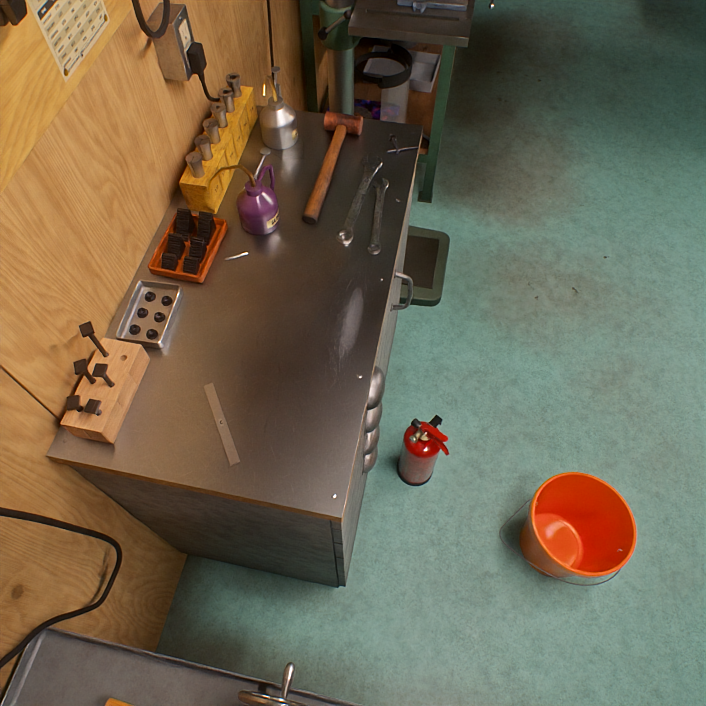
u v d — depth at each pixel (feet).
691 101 8.806
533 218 7.659
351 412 3.050
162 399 3.116
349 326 3.329
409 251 7.199
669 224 7.549
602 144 8.362
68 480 3.231
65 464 3.174
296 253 3.619
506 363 6.542
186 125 3.929
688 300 6.925
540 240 7.461
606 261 7.259
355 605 5.282
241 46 4.664
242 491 2.845
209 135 3.738
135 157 3.349
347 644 5.119
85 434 2.945
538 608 5.232
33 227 2.593
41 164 2.574
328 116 4.103
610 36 9.718
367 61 8.024
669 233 7.470
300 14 6.003
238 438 2.989
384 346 4.453
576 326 6.774
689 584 5.305
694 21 9.883
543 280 7.130
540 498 5.207
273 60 5.170
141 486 3.260
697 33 9.703
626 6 10.166
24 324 2.644
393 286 4.233
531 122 8.646
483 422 6.179
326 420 3.030
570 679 4.941
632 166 8.116
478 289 7.083
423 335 6.760
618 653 5.032
